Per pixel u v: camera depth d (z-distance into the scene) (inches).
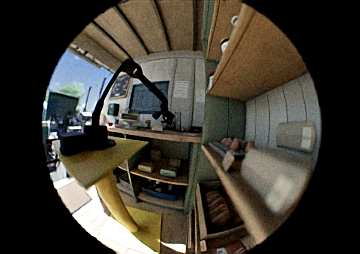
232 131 18.51
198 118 42.89
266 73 5.34
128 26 12.38
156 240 6.77
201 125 42.80
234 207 10.15
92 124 7.50
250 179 3.63
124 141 14.66
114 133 39.14
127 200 23.04
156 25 18.63
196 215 10.17
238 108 18.27
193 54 42.47
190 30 23.83
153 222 15.26
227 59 6.50
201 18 13.36
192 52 42.49
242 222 4.50
